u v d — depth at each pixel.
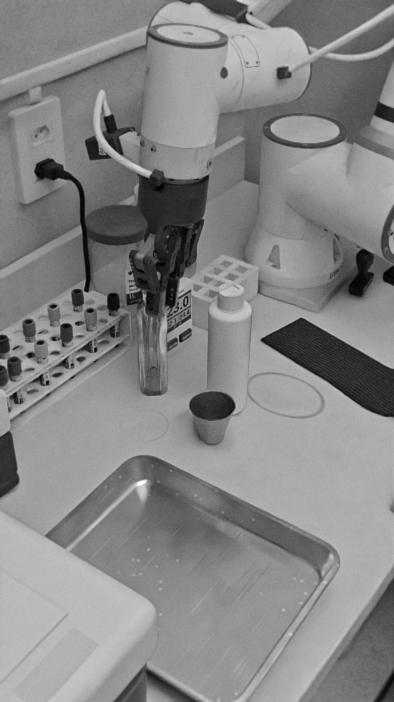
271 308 1.236
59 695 0.459
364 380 1.097
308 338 1.170
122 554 0.875
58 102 1.126
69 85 1.148
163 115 0.854
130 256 0.921
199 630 0.804
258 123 1.517
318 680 0.781
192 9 0.965
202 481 0.918
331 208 1.117
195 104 0.846
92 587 0.514
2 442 0.895
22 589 0.511
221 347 0.982
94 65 1.173
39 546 0.539
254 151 1.552
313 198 1.136
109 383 1.097
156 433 1.022
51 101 1.115
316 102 1.427
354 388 1.084
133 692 0.517
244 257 1.303
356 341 1.173
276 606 0.826
